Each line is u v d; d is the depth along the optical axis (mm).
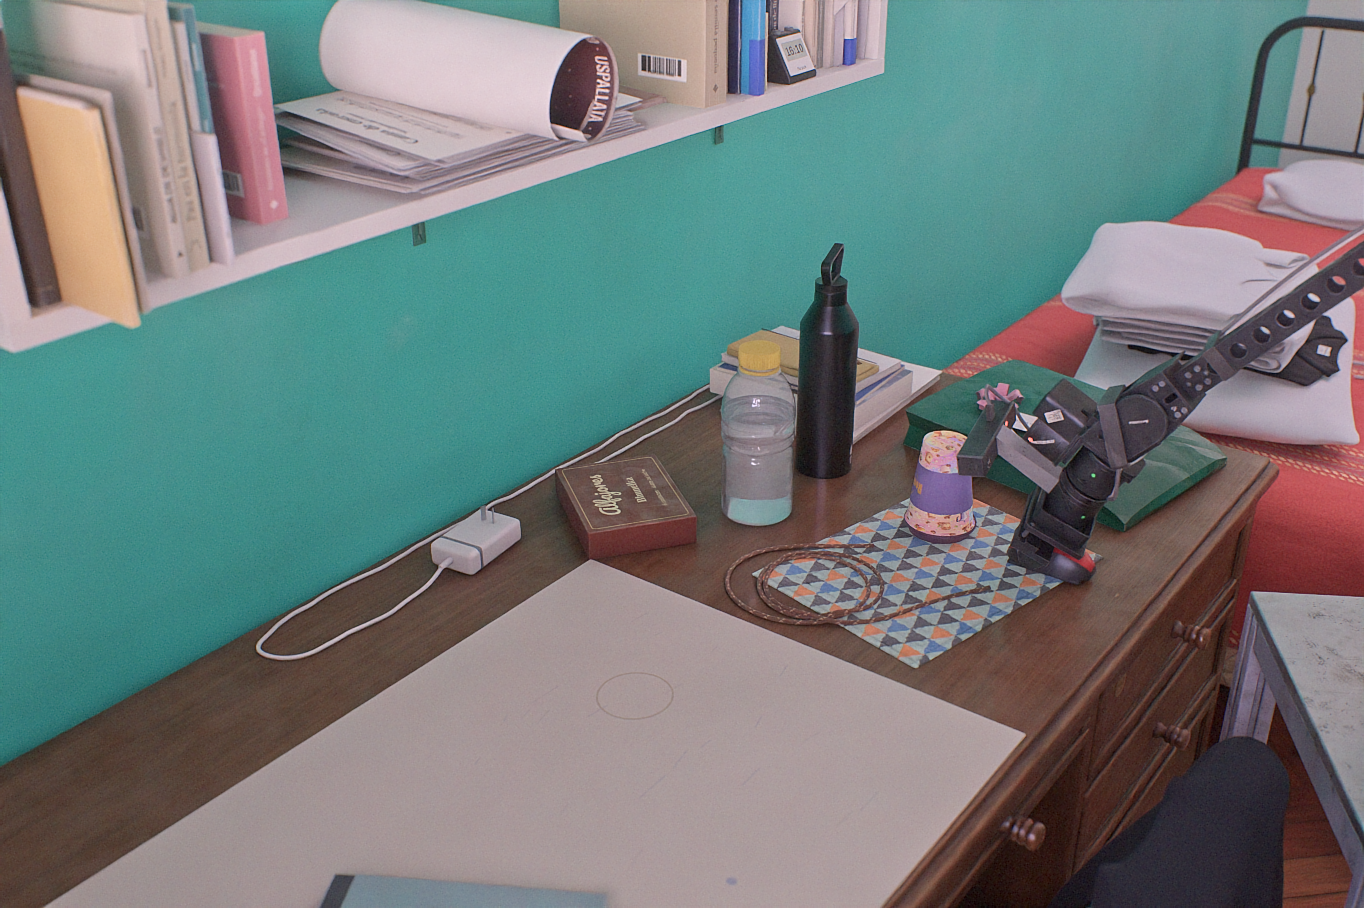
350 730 1300
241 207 1157
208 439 1381
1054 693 1350
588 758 1262
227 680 1378
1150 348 2388
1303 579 2110
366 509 1582
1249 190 3557
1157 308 2256
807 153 2131
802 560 1574
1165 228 2522
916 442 1832
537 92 1218
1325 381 2304
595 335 1833
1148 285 2335
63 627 1307
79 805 1213
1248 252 2472
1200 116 3617
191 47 1013
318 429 1493
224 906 1100
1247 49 3787
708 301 2024
